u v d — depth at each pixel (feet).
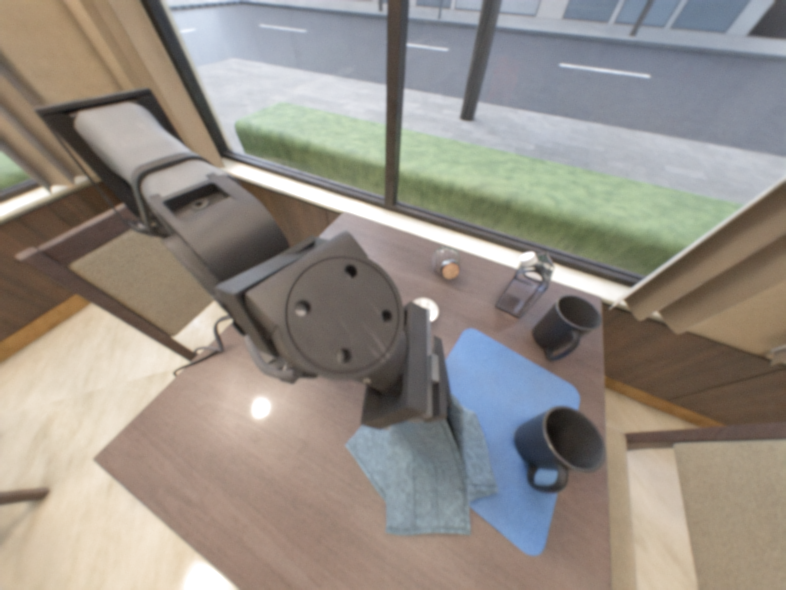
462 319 2.087
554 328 1.743
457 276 2.375
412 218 3.868
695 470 1.885
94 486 3.273
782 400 2.972
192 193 0.556
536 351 1.930
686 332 2.905
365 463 1.448
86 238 1.853
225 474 1.422
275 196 4.497
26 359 4.258
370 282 0.402
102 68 4.041
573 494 1.409
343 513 1.335
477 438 1.507
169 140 0.691
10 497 2.898
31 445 3.525
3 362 4.217
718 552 1.597
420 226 3.755
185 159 0.629
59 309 4.597
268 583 1.179
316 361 0.342
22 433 3.609
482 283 2.330
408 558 1.240
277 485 1.399
